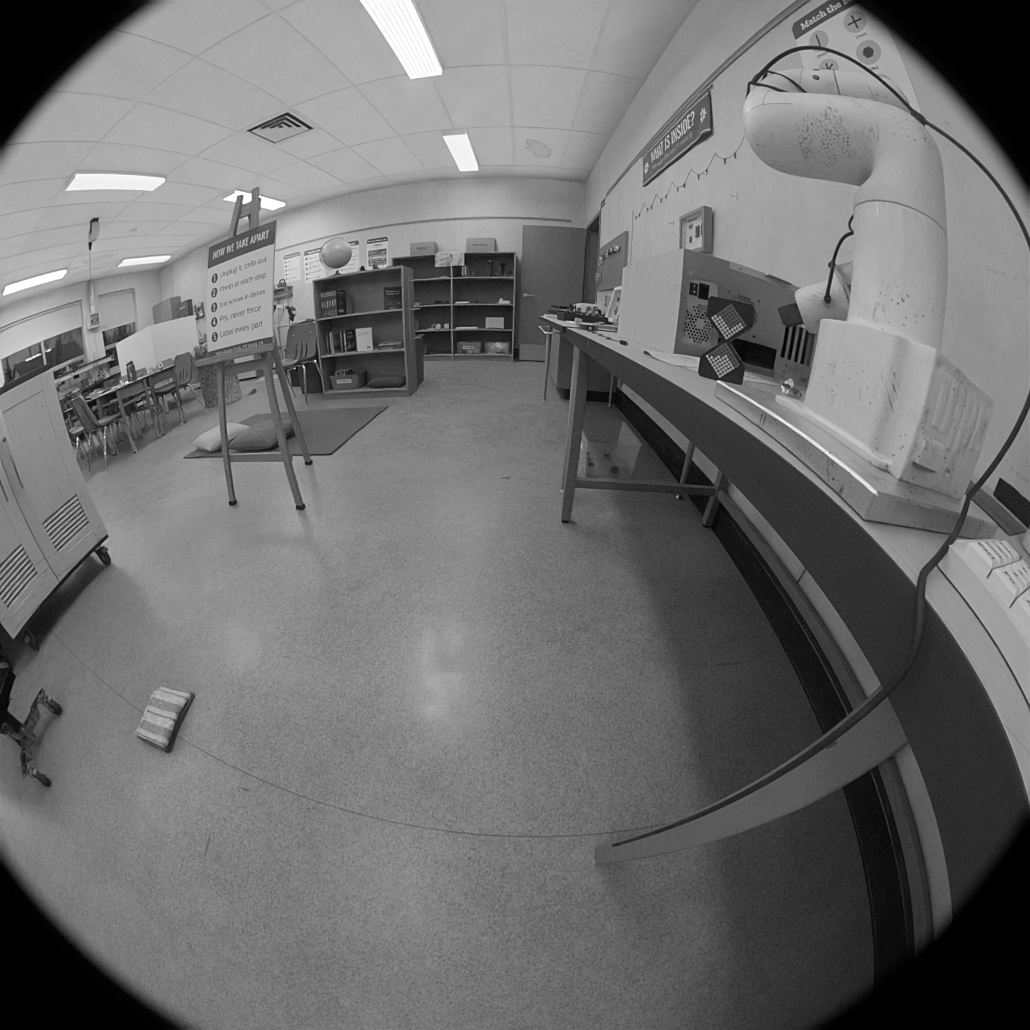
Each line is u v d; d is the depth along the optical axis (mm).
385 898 338
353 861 394
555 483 1683
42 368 452
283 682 732
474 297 4732
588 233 3899
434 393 3172
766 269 841
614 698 752
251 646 808
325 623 921
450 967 222
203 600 920
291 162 2227
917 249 62
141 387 2170
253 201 852
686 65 645
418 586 1080
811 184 463
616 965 208
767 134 103
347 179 3165
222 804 411
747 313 293
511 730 689
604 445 2133
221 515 1371
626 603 1027
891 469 110
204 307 4588
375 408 2745
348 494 1559
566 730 686
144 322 4069
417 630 931
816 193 463
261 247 946
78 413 1557
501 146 2658
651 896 331
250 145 1553
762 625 902
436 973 206
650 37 613
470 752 639
